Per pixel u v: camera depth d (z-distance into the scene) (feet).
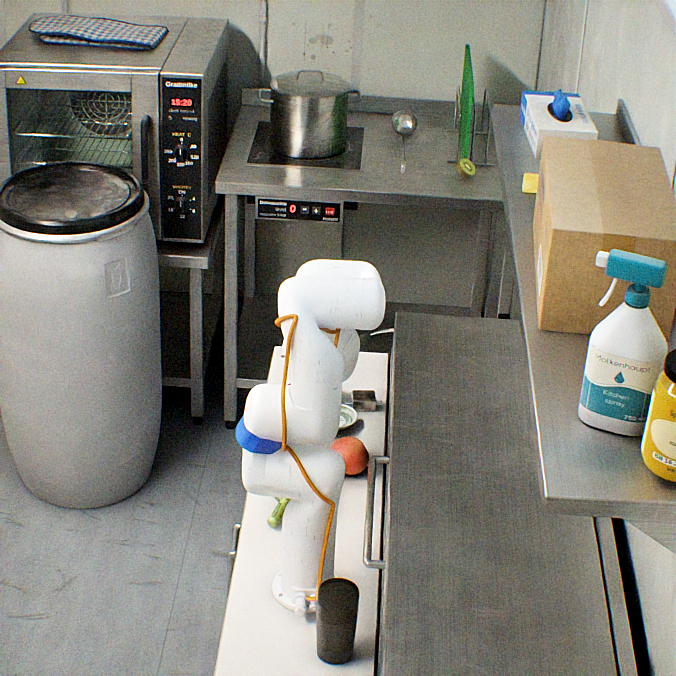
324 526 7.400
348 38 14.133
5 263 11.605
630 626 7.587
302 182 12.711
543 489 5.332
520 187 7.866
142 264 11.904
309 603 7.660
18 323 11.783
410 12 13.938
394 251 15.436
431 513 7.907
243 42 14.222
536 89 14.281
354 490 8.686
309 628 7.535
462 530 7.778
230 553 8.969
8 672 10.944
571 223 6.170
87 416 12.216
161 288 15.871
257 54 14.286
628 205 6.382
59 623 11.519
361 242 15.401
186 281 15.802
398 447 8.481
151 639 11.420
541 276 6.464
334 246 15.448
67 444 12.352
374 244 15.404
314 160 13.148
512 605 7.220
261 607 7.671
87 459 12.482
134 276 11.834
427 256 15.443
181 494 13.239
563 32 12.254
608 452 5.546
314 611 7.648
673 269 6.154
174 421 14.338
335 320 7.025
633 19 8.695
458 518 7.875
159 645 11.361
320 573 7.461
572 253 6.175
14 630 11.398
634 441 5.623
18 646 11.228
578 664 6.825
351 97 14.310
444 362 9.395
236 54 14.299
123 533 12.661
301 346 6.918
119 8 14.086
